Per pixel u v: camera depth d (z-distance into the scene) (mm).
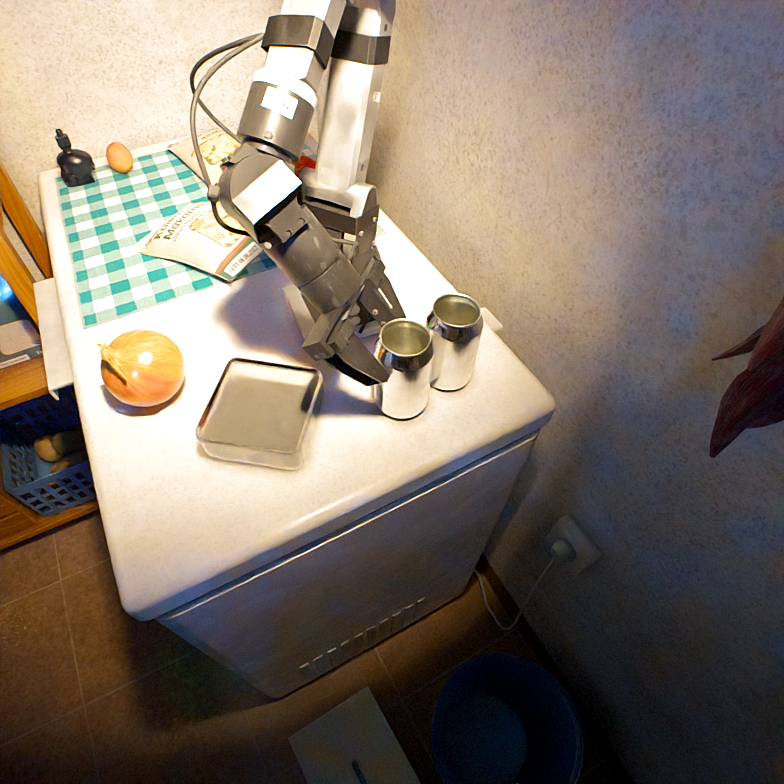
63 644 1200
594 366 666
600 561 825
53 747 1068
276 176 420
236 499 542
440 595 1146
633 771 992
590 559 806
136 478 553
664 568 687
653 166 480
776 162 382
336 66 515
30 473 1325
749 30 361
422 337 576
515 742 1106
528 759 1071
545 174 612
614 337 614
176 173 939
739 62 376
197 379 641
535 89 573
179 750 1079
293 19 413
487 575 1322
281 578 595
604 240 570
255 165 413
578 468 784
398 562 785
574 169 569
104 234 819
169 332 689
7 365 1011
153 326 695
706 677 687
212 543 512
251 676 859
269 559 539
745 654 604
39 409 1384
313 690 1164
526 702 1084
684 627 692
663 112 449
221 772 1058
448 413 619
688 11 394
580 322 658
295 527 528
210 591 545
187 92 1013
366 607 892
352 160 552
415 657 1215
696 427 552
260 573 559
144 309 714
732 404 398
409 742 1106
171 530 518
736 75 382
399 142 893
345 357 495
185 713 1124
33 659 1176
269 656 818
